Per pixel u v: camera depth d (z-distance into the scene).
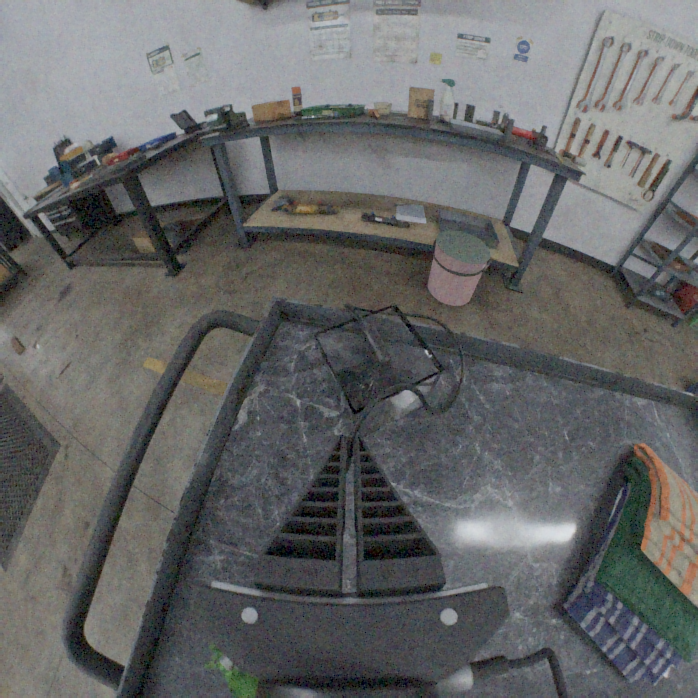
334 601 0.072
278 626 0.054
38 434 1.029
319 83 1.310
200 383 1.250
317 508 0.110
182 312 1.542
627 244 1.427
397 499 0.112
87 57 0.992
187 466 1.014
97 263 2.125
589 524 0.168
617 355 1.222
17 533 0.672
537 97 0.968
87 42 0.888
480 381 0.273
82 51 0.939
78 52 0.938
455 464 0.226
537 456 0.219
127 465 0.194
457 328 1.381
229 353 1.346
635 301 1.383
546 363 0.268
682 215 0.869
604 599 0.109
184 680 0.107
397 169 1.796
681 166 0.772
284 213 1.795
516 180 1.436
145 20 0.842
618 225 1.359
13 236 3.445
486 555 0.174
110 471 0.966
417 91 0.993
